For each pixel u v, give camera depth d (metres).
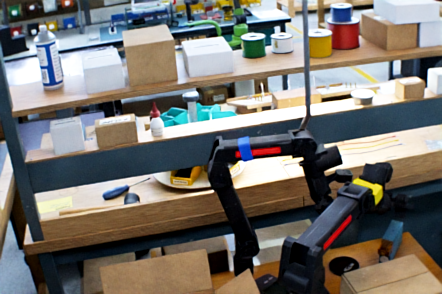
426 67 4.899
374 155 2.014
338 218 1.202
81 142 1.612
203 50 1.622
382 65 5.776
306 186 1.801
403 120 1.783
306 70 1.559
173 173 1.896
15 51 3.895
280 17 4.128
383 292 1.421
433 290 1.401
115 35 4.057
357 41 1.752
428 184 1.948
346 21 1.720
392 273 1.487
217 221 1.783
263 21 4.065
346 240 2.318
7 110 1.504
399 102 1.752
